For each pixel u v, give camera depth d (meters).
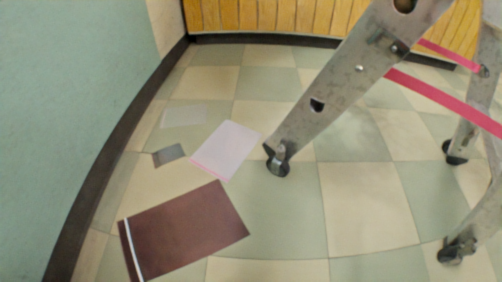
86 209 0.463
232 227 0.491
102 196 0.534
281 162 0.536
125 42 0.622
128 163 0.628
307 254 0.436
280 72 1.013
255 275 0.405
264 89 0.907
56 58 0.346
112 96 0.591
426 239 0.416
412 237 0.429
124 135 0.680
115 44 0.568
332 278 0.388
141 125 0.757
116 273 0.381
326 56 1.166
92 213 0.484
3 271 0.178
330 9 0.979
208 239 0.466
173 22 1.016
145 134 0.723
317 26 1.066
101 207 0.507
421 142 0.675
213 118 0.778
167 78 0.998
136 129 0.742
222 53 1.180
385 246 0.425
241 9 1.028
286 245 0.456
